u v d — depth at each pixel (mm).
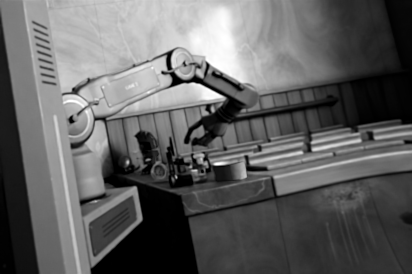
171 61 909
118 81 814
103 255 581
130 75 839
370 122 2133
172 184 1026
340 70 2165
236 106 1114
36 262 438
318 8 2199
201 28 2079
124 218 693
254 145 1828
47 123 476
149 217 1305
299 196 965
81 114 705
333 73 2156
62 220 463
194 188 962
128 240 1797
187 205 911
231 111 1133
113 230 634
